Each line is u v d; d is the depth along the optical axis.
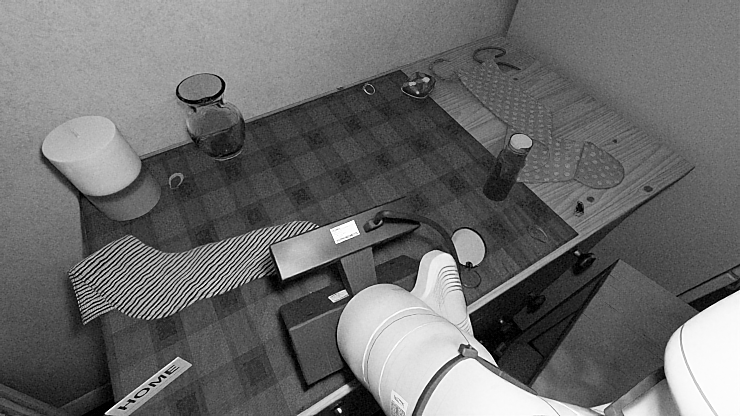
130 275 0.409
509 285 0.419
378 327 0.232
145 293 0.399
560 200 0.493
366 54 0.628
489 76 0.653
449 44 0.719
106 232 0.450
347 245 0.281
